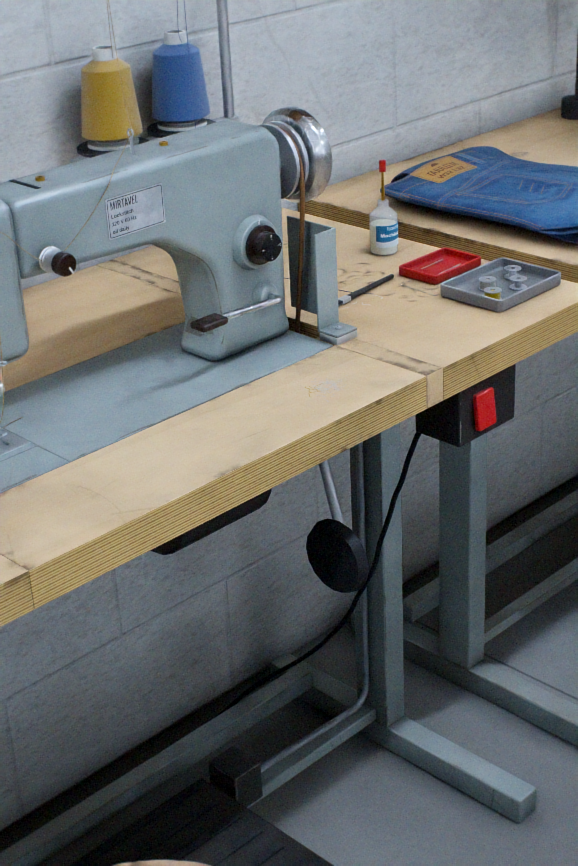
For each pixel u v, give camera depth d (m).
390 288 1.689
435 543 2.550
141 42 1.770
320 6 1.971
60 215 1.302
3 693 1.915
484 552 2.143
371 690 2.085
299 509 2.250
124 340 1.582
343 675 2.278
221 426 1.373
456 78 2.223
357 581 1.546
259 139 1.453
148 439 1.355
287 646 2.328
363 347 1.532
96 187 1.323
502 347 1.541
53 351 1.563
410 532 2.485
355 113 2.082
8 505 1.251
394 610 2.017
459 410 1.528
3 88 1.648
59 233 1.307
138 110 1.700
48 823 1.895
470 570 2.130
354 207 1.981
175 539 1.599
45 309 1.680
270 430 1.360
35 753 1.990
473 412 1.546
